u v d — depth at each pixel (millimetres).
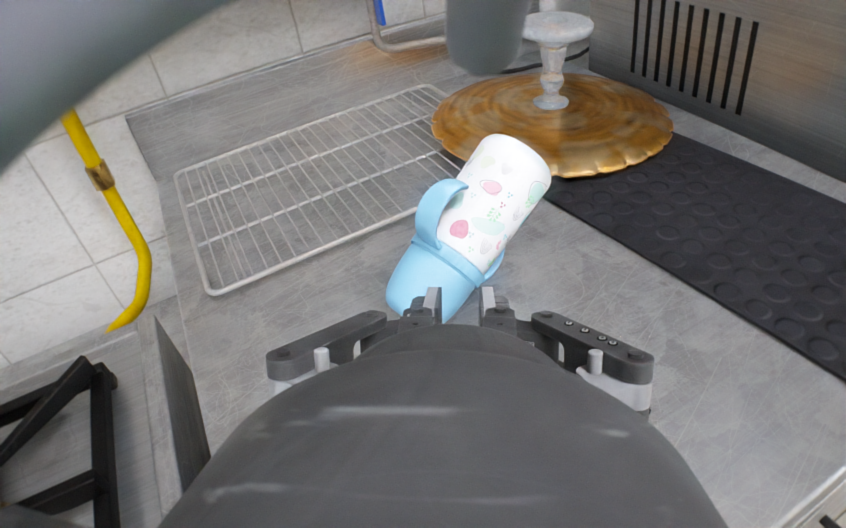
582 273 489
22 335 785
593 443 65
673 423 362
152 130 707
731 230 500
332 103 808
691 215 525
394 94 818
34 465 449
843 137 560
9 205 686
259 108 761
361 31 795
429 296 249
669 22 712
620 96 701
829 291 425
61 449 460
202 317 511
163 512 390
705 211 527
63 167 697
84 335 816
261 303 515
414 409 67
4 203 682
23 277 743
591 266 494
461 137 657
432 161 645
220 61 725
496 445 59
